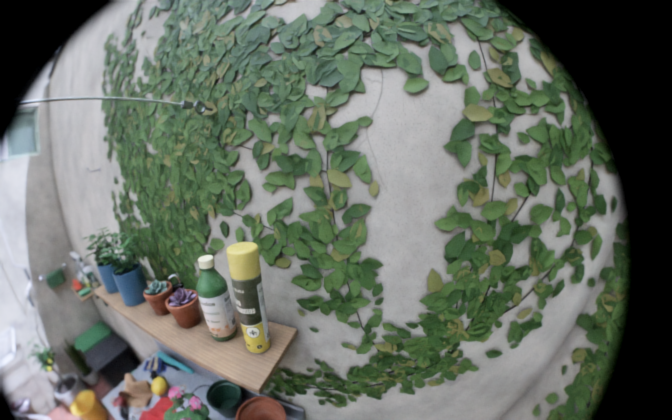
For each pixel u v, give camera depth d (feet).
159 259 2.049
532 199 0.716
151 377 2.557
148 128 1.401
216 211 1.480
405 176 0.967
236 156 1.235
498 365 1.137
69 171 2.591
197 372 2.892
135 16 0.899
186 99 1.163
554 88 0.400
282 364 1.976
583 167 0.486
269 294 1.635
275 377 2.137
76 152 2.200
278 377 2.083
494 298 0.987
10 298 2.378
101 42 1.133
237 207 1.399
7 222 2.183
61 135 2.348
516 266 0.879
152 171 1.600
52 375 3.367
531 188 0.687
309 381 1.920
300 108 0.984
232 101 1.081
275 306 1.665
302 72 0.891
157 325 1.612
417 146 0.880
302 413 2.209
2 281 2.158
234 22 0.815
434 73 0.679
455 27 0.505
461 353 1.215
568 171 0.549
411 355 1.374
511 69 0.481
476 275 0.991
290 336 1.571
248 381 1.190
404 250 1.126
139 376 2.676
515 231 0.803
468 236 0.950
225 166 1.306
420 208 1.002
